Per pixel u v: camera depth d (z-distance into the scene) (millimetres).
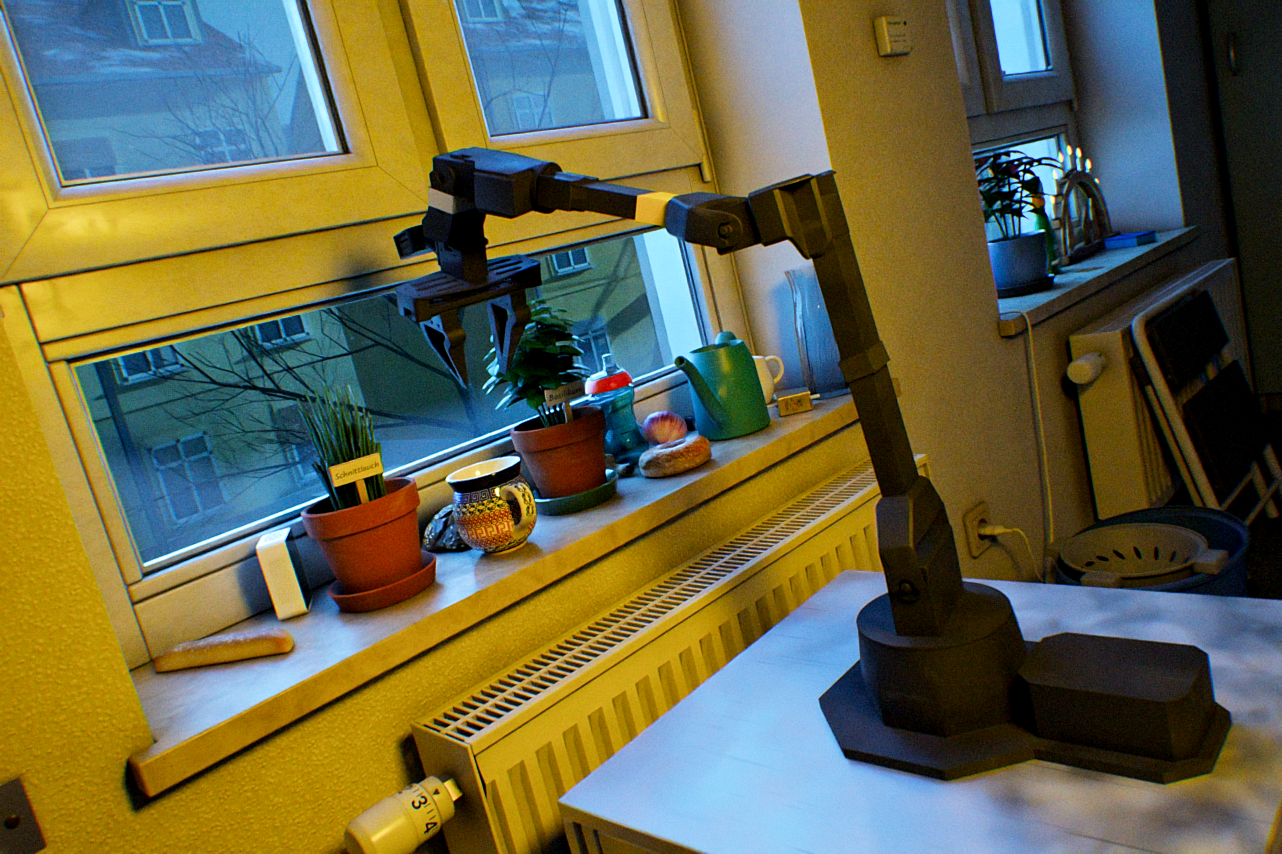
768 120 1485
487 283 915
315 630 945
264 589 1055
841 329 724
